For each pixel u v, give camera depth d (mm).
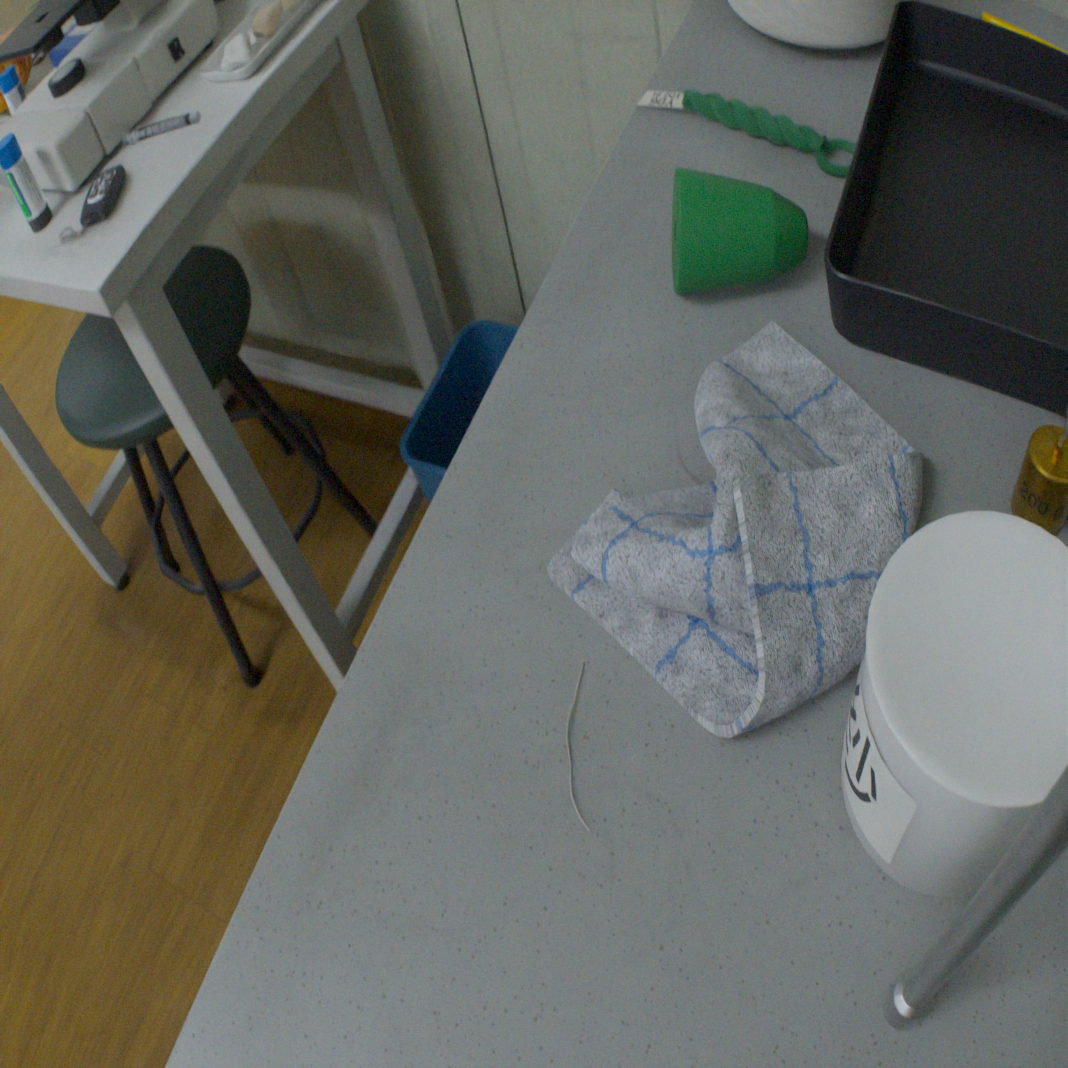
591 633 386
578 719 367
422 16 963
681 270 443
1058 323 416
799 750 342
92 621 1513
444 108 1053
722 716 349
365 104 993
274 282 1479
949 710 250
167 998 1144
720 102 534
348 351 1531
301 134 1190
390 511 1300
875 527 350
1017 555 270
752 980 302
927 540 279
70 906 1239
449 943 331
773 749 344
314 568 1470
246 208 1364
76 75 792
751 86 564
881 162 495
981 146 495
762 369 433
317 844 361
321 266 1391
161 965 1171
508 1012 314
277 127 876
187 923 1199
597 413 445
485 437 452
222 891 1216
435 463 1187
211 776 1313
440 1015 317
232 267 1157
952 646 260
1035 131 497
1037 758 236
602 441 436
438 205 1182
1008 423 395
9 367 1979
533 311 490
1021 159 484
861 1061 278
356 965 332
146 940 1194
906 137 509
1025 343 367
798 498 350
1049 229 451
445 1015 317
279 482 1582
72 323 1996
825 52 574
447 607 406
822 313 451
